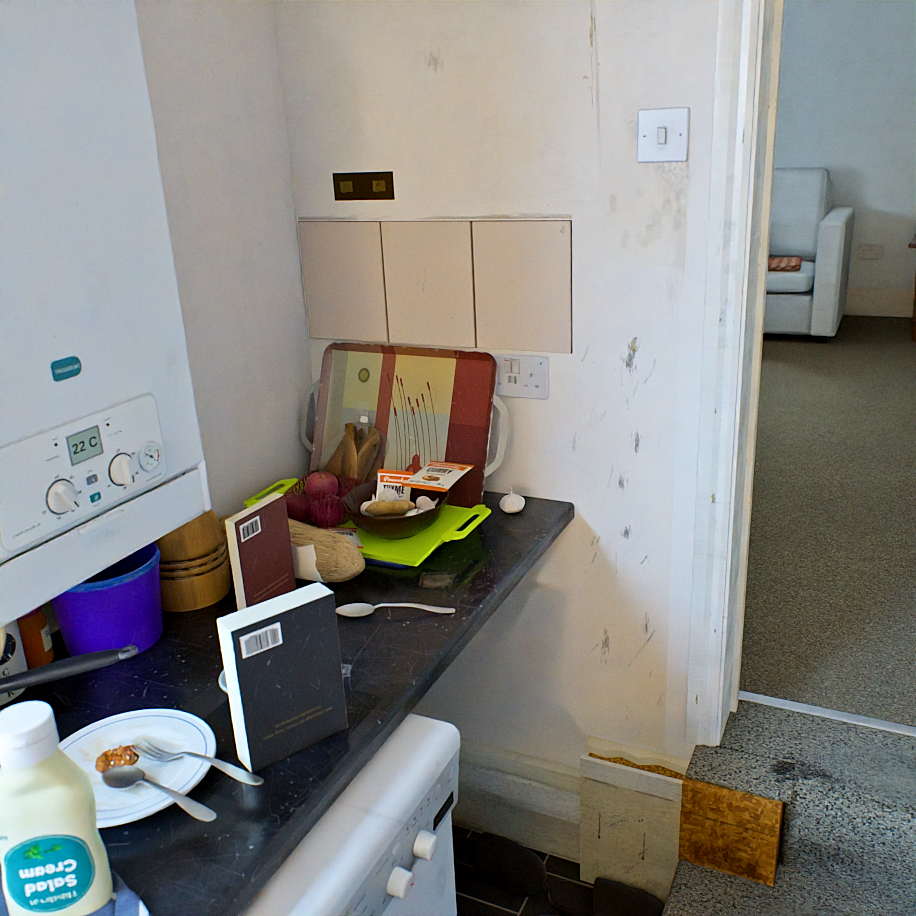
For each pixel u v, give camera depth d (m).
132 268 1.109
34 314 0.990
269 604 1.070
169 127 1.542
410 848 1.156
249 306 1.783
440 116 1.680
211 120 1.632
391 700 1.209
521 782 2.069
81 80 1.013
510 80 1.600
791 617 2.319
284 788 1.054
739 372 1.594
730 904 1.729
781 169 5.413
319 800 1.045
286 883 0.994
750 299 1.595
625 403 1.706
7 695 1.231
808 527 2.822
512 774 2.086
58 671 1.137
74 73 1.004
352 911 1.026
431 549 1.572
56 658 1.349
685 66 1.473
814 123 5.530
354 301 1.884
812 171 5.334
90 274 1.053
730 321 1.563
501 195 1.679
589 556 1.846
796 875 1.788
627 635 1.868
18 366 0.978
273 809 1.022
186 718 1.158
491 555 1.609
